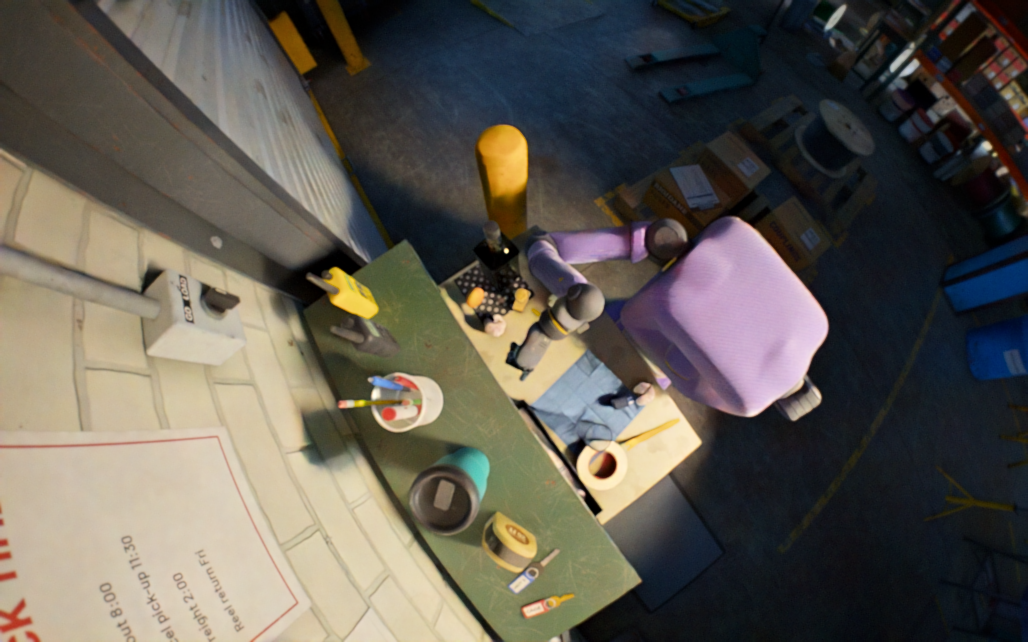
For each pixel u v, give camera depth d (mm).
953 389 1528
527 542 403
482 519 451
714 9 2571
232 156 356
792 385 555
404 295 552
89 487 105
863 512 1369
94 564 82
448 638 332
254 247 503
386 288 556
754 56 2145
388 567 352
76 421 117
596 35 2537
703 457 1555
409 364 519
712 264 616
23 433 75
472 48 2492
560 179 2037
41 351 106
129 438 154
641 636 1282
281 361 434
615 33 2554
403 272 563
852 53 2194
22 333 94
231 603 151
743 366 582
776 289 591
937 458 1395
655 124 2182
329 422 463
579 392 789
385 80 2404
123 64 166
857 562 1273
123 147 222
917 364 1614
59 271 120
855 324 1724
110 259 199
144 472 153
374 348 441
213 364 289
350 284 465
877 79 2525
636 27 2598
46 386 103
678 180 1572
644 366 804
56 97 125
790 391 573
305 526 282
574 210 1970
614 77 2341
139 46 232
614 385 792
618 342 822
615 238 714
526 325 839
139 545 117
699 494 1500
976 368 1497
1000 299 1246
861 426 1532
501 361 816
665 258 675
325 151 1570
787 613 1237
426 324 537
